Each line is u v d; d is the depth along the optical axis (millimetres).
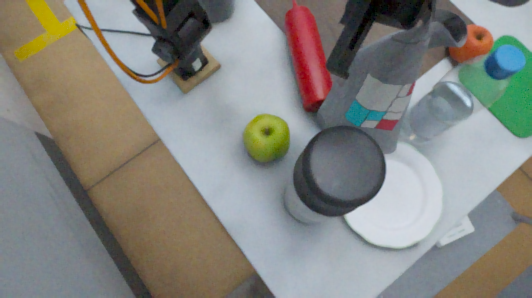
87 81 1377
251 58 576
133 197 1248
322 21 595
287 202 445
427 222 486
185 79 548
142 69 571
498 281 1163
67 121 1330
